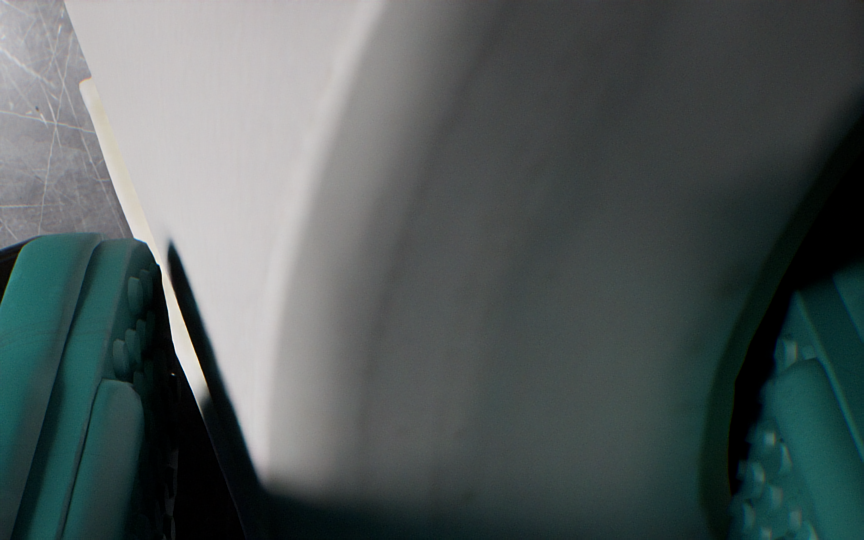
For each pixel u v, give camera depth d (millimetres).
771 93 71
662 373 87
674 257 79
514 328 81
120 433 86
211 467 332
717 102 71
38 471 83
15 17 305
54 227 322
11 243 328
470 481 92
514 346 82
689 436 93
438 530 96
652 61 68
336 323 78
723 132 72
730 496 102
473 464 91
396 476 90
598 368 86
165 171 102
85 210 317
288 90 72
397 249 75
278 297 77
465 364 83
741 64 69
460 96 67
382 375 82
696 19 66
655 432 92
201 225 91
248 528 114
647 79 69
